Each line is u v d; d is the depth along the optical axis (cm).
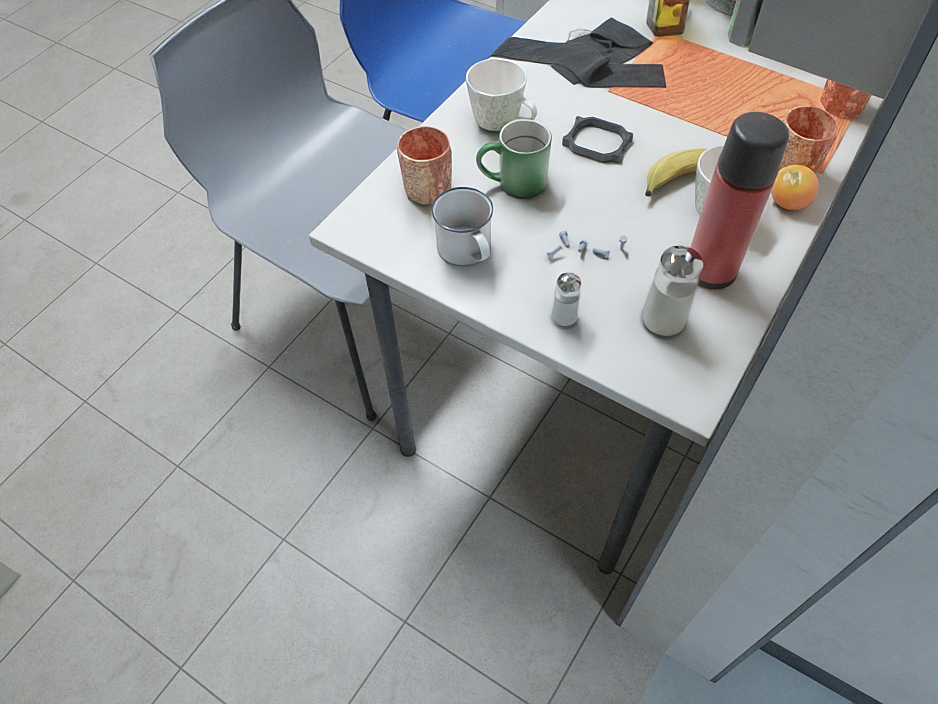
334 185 167.5
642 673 152.0
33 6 292.7
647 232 117.0
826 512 87.3
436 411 186.7
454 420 185.2
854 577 112.7
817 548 93.9
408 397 189.1
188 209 227.1
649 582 131.4
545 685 151.2
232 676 153.4
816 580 99.6
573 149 126.6
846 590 116.6
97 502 175.2
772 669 151.5
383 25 183.1
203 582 164.3
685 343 105.5
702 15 148.8
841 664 135.9
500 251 115.6
